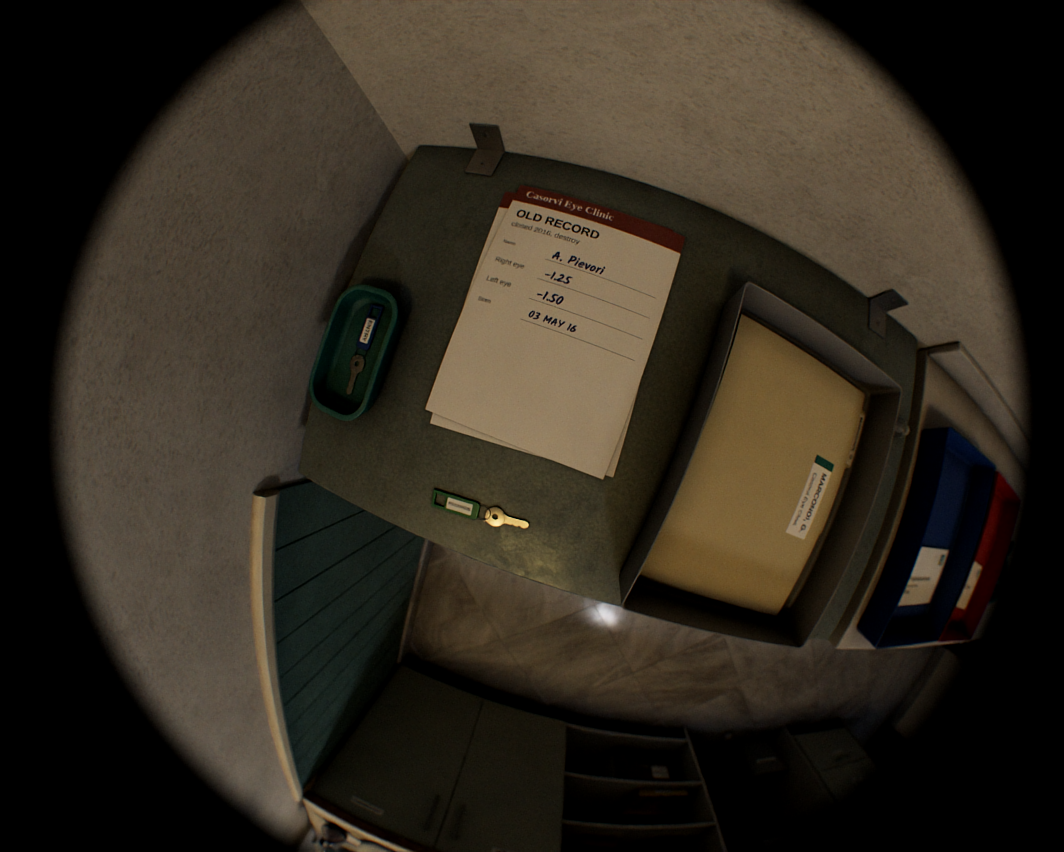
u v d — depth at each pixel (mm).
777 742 1106
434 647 1313
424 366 363
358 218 376
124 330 128
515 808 656
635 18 127
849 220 224
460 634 1300
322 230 325
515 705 1246
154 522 186
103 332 107
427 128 326
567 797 868
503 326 351
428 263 362
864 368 278
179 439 215
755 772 900
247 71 112
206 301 208
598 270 342
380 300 360
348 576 652
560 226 345
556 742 1025
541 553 355
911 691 1013
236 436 298
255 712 328
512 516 357
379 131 319
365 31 156
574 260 344
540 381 349
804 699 1148
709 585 324
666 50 150
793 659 1163
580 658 1256
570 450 347
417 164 363
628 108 232
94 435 112
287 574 431
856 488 296
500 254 351
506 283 350
